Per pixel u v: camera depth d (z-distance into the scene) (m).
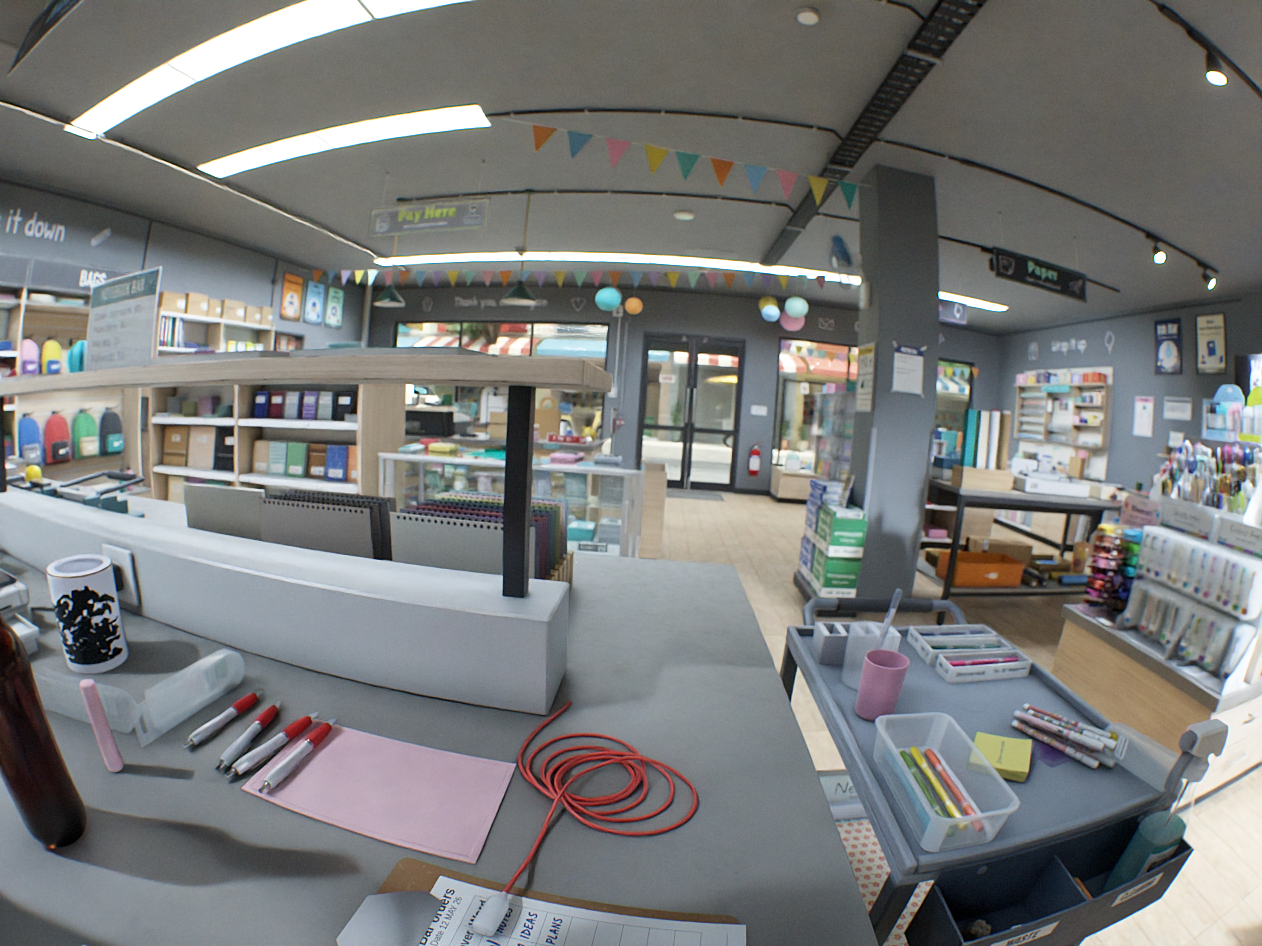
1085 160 2.068
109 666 0.437
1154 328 3.974
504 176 3.910
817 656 0.801
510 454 0.567
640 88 2.532
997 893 0.341
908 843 0.388
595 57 2.227
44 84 1.091
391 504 0.841
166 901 0.196
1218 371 3.021
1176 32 0.732
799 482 7.519
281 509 0.753
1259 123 0.781
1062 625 2.977
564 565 0.899
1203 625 1.046
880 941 0.360
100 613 0.432
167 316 3.852
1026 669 0.694
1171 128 1.329
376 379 0.458
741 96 2.511
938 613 3.136
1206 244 2.183
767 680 0.658
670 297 7.954
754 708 0.589
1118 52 1.084
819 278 6.063
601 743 0.511
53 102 1.288
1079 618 1.700
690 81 2.413
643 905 0.303
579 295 8.045
